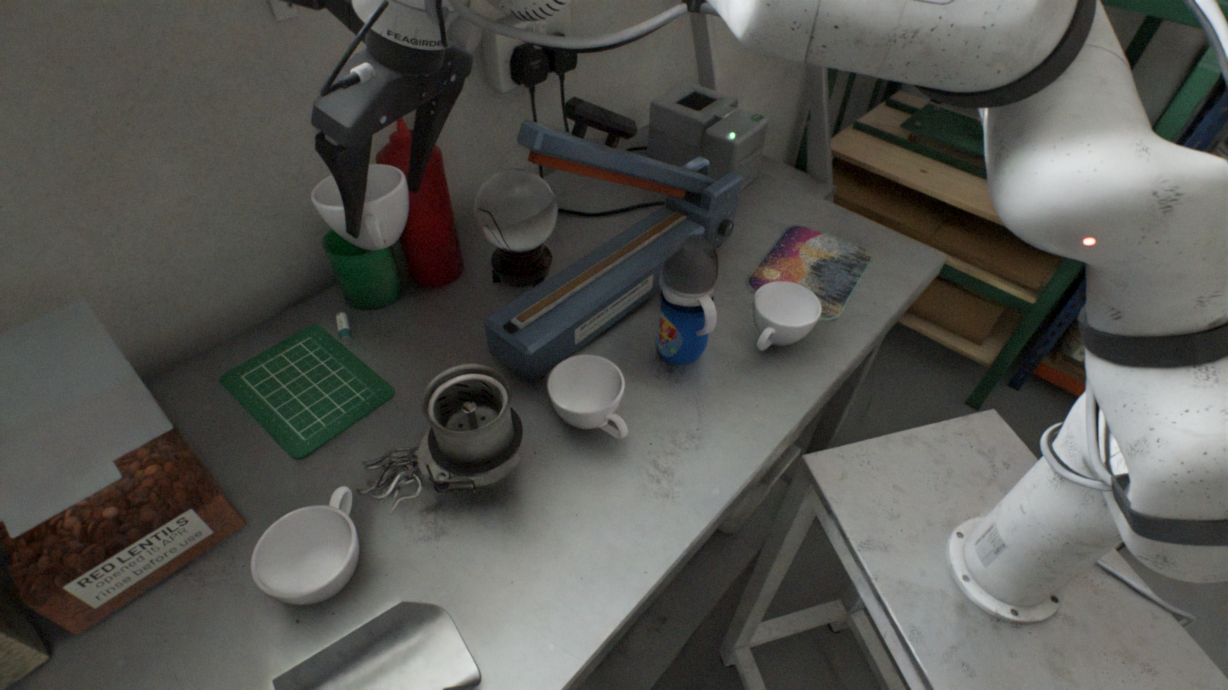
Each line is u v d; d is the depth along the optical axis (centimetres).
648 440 71.7
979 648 66.5
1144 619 69.3
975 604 69.7
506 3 36.3
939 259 97.3
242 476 66.5
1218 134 170.0
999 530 65.7
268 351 78.4
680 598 129.5
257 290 82.4
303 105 74.8
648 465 69.4
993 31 30.7
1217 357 39.6
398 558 60.9
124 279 69.7
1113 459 50.6
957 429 86.6
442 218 81.7
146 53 61.0
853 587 130.9
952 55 32.1
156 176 67.0
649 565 61.4
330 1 44.8
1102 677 64.9
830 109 197.1
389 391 74.7
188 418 71.3
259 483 66.0
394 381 76.2
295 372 76.2
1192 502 40.6
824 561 157.4
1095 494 56.2
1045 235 35.7
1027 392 199.2
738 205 105.5
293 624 56.3
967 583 70.3
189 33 62.8
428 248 83.3
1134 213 32.6
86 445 59.8
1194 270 35.6
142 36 60.1
